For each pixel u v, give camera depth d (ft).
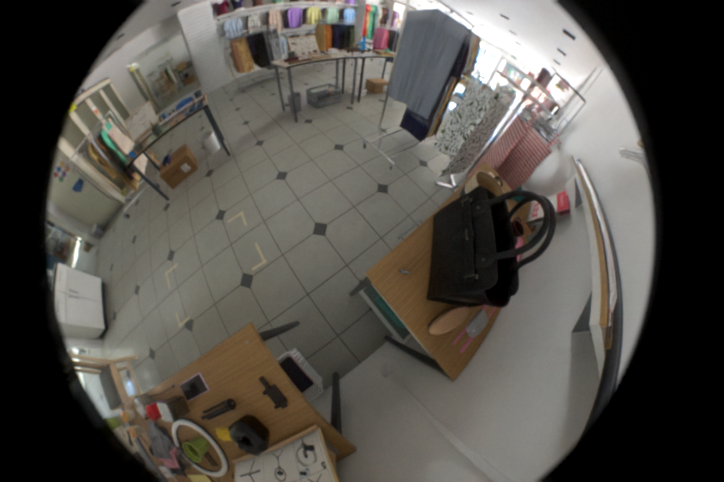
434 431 0.820
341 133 6.833
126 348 2.143
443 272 1.447
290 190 5.384
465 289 1.118
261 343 1.464
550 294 0.974
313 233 4.848
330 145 6.431
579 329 0.430
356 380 2.821
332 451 0.982
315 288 4.243
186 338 3.118
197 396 1.004
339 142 6.551
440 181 6.185
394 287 1.646
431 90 3.707
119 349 1.960
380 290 1.625
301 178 5.619
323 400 2.675
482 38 11.750
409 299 1.605
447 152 5.057
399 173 6.093
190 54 5.866
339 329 3.874
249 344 1.437
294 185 5.478
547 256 1.354
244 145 6.248
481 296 0.985
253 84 9.581
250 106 7.833
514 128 2.500
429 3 6.853
